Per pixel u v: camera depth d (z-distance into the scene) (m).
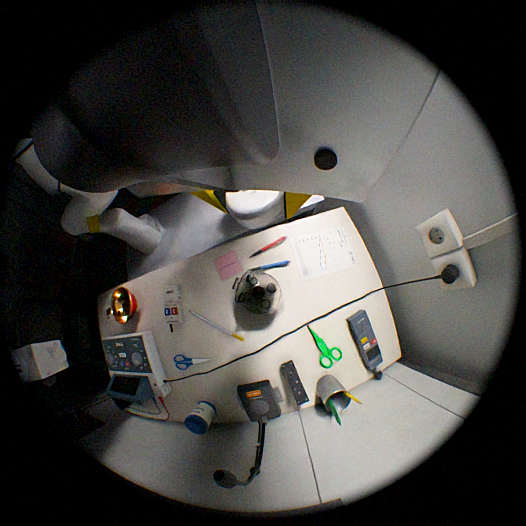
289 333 0.361
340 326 0.354
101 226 0.318
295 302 0.389
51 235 0.815
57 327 0.695
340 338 0.344
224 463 0.138
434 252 0.183
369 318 0.347
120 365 0.316
